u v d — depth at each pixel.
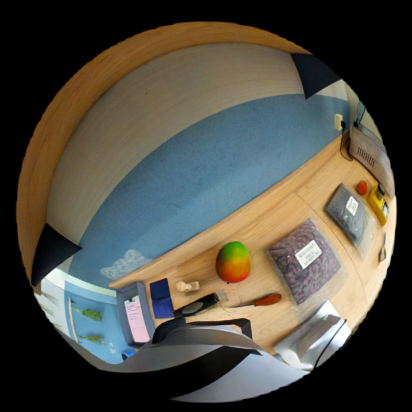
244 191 0.300
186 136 0.164
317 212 0.278
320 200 0.287
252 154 0.228
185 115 0.139
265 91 0.125
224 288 0.303
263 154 0.236
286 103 0.146
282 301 0.207
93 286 0.868
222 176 0.244
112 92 0.063
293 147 0.245
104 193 0.167
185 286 0.296
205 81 0.102
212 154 0.202
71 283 0.497
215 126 0.166
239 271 0.249
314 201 0.300
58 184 0.093
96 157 0.121
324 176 0.312
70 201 0.131
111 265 0.320
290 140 0.225
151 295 0.377
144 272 0.379
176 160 0.188
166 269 0.412
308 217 0.290
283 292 0.221
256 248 0.330
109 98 0.068
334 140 0.256
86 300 0.614
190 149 0.183
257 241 0.340
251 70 0.088
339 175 0.266
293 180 0.311
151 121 0.127
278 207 0.364
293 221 0.313
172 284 0.379
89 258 0.254
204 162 0.209
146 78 0.072
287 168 0.296
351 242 0.154
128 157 0.150
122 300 0.405
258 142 0.210
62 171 0.088
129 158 0.152
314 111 0.158
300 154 0.272
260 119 0.172
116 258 0.303
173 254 0.348
